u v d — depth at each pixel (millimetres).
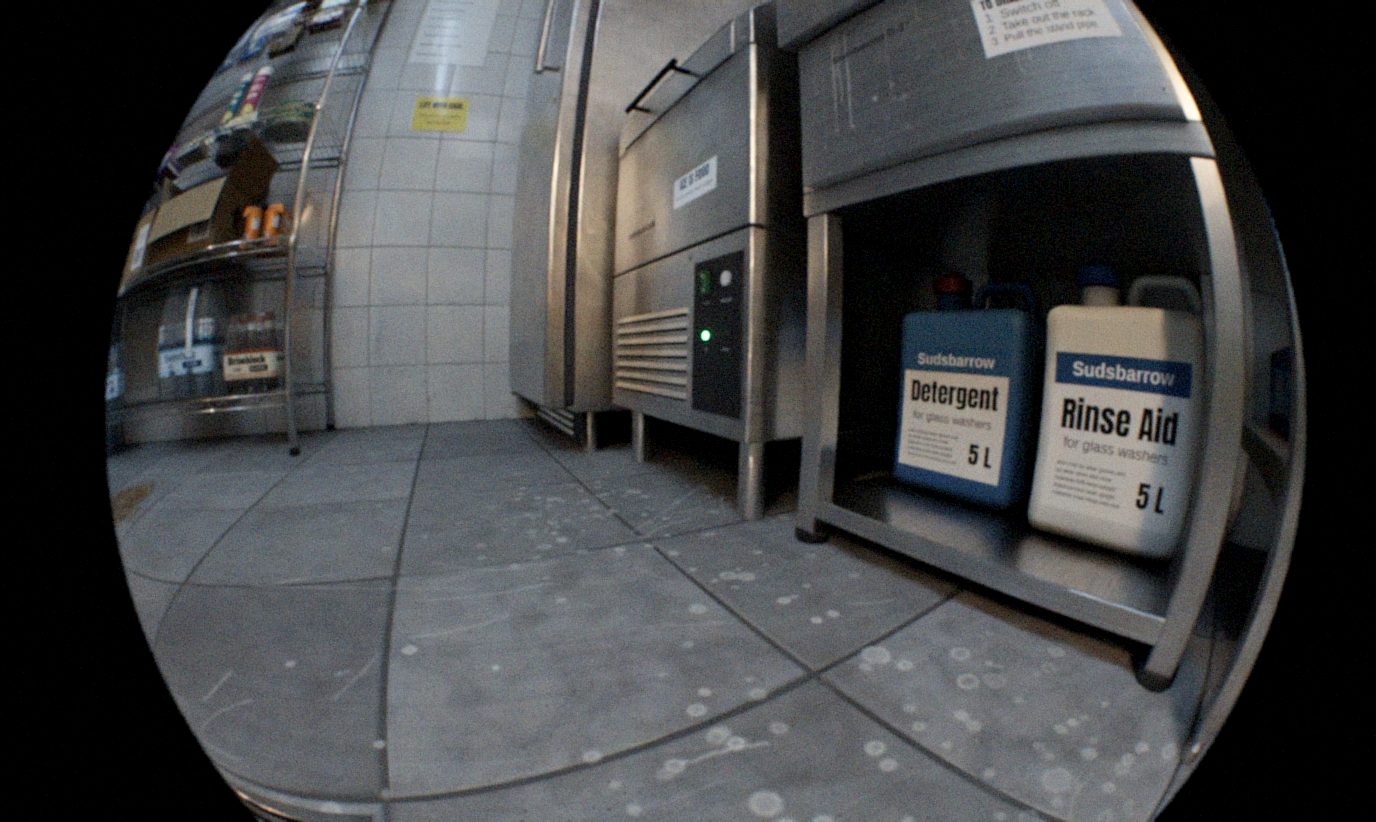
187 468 633
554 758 222
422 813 156
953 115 323
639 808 191
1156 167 210
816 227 523
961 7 278
